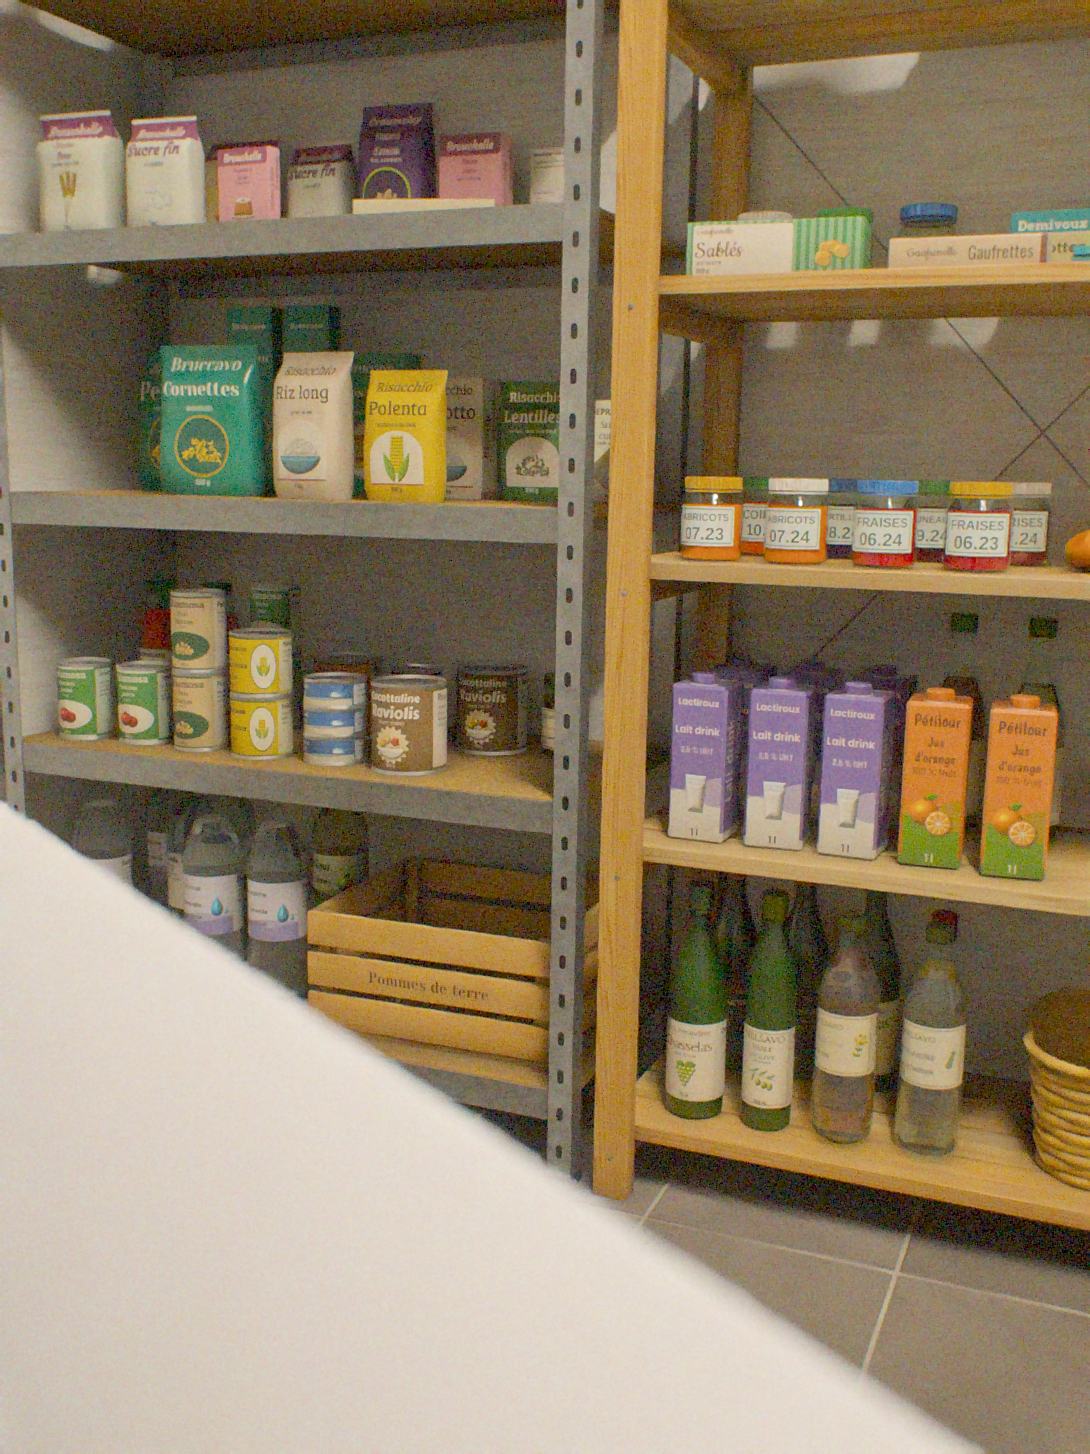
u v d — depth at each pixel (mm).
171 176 1882
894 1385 1445
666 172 1993
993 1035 2009
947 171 1855
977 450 1895
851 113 1889
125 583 2324
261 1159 208
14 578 2097
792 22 1681
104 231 1862
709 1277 1632
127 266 2140
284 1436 149
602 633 2137
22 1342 164
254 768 1906
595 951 1988
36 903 326
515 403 1968
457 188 1935
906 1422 153
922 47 1772
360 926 1930
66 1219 191
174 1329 167
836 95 1892
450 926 2216
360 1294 175
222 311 2297
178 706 1999
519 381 1961
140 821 2410
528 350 2111
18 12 2013
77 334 2175
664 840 1768
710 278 1604
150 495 1940
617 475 1650
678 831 1771
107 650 2298
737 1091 1909
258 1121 220
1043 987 1973
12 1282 176
